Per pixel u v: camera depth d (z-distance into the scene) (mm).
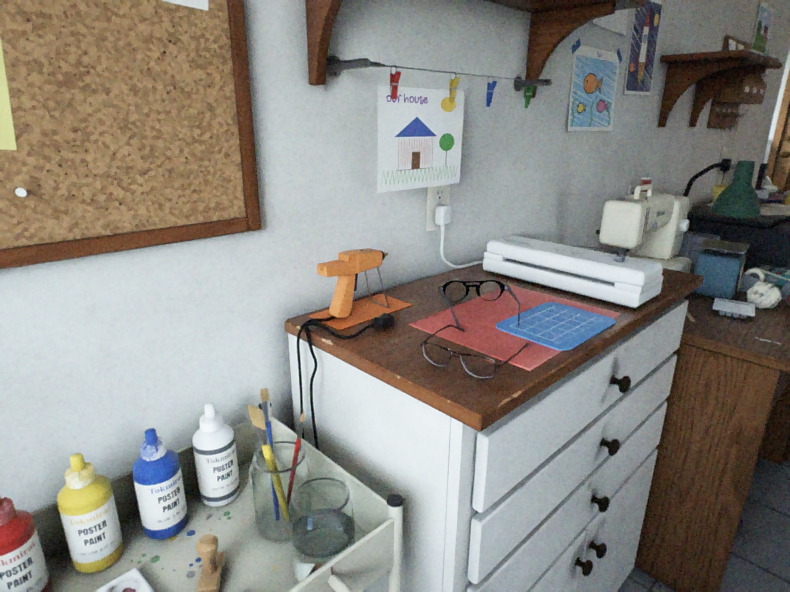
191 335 770
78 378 673
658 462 1352
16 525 554
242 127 730
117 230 653
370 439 765
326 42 775
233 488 742
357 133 899
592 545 1036
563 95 1345
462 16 1013
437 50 987
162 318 733
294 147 818
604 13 1052
